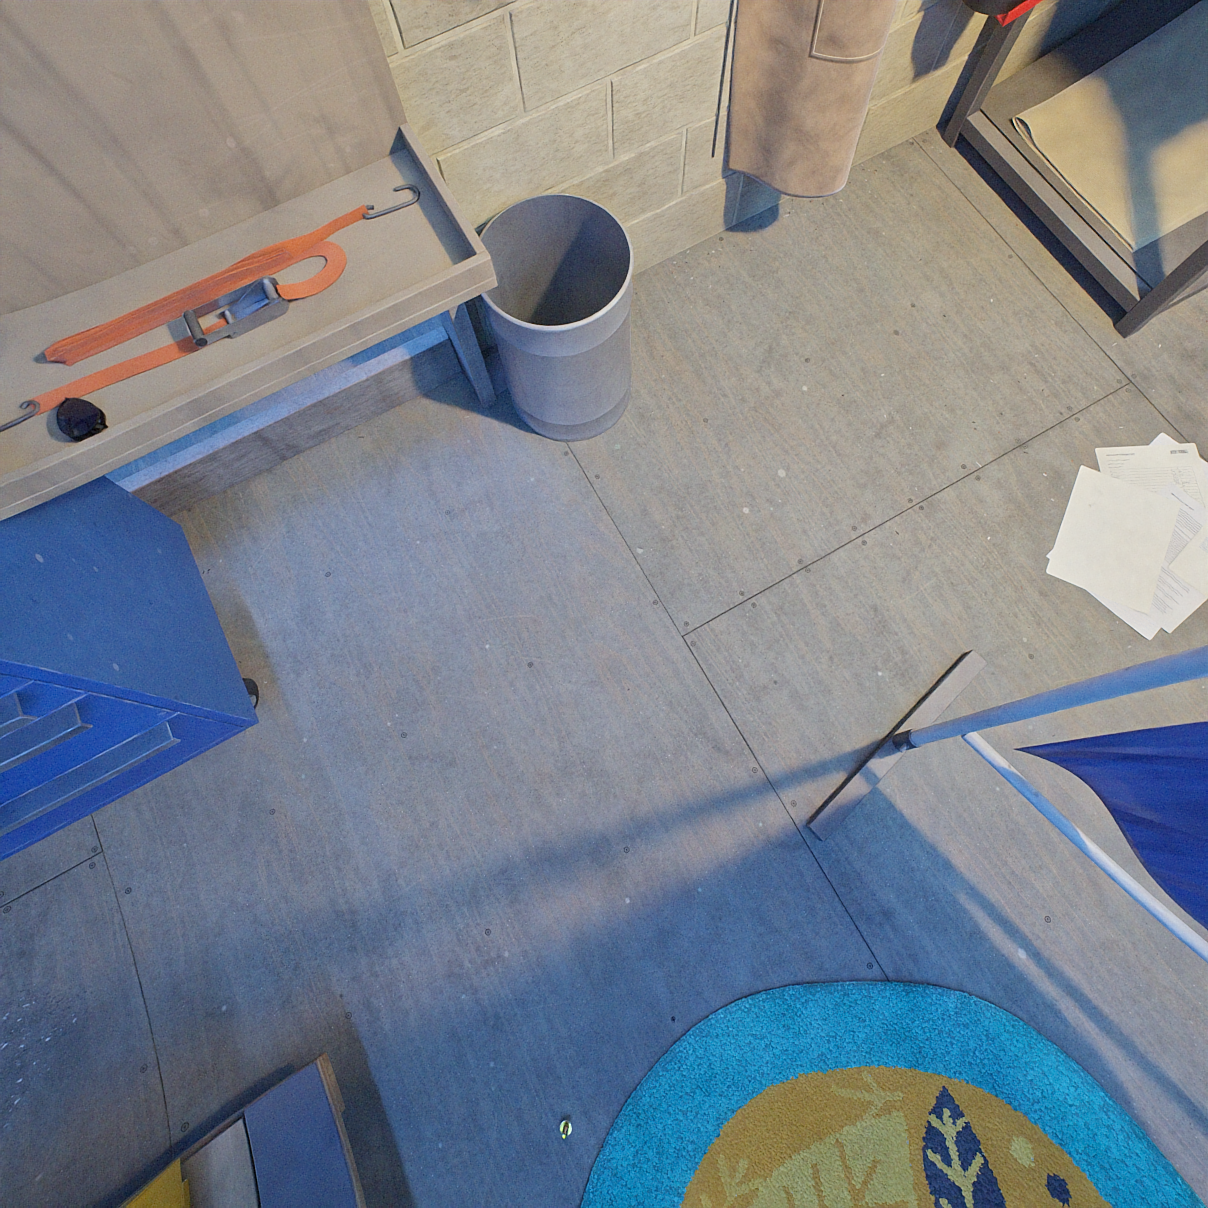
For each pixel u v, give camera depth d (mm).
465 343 1512
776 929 1395
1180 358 1740
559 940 1398
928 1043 1325
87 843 1472
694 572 1611
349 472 1703
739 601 1588
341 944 1405
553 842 1450
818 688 1528
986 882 1411
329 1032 1361
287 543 1654
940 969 1369
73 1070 1363
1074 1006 1349
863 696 1522
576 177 1487
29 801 1159
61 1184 1324
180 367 955
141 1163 1321
